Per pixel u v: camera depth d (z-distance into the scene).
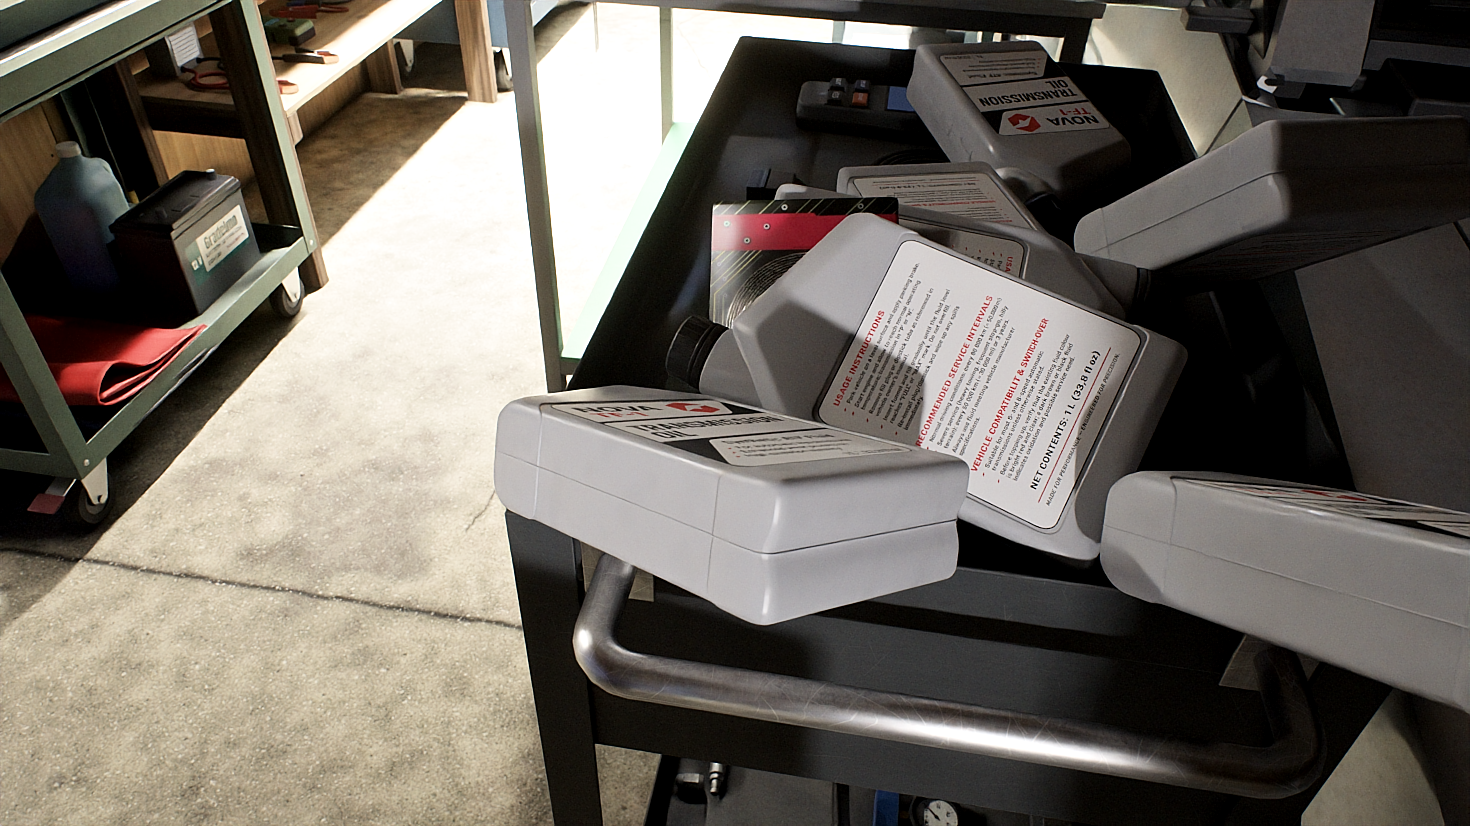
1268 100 1.114
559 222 2.640
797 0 1.348
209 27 2.502
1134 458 0.524
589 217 2.667
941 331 0.551
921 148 1.025
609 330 0.690
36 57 1.411
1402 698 0.627
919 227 0.646
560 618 0.579
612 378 0.702
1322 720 0.528
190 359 1.852
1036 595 0.508
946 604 0.522
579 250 2.528
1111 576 0.480
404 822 1.332
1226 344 0.761
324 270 2.349
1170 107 1.008
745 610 0.386
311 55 2.318
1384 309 0.847
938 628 0.535
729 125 1.056
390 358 2.143
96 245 1.978
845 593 0.413
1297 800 0.573
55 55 1.472
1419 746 0.605
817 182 0.956
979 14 1.327
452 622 1.595
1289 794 0.446
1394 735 0.627
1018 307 0.548
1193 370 0.732
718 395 0.582
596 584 0.515
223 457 1.882
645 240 0.767
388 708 1.467
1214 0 1.286
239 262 2.103
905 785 0.637
